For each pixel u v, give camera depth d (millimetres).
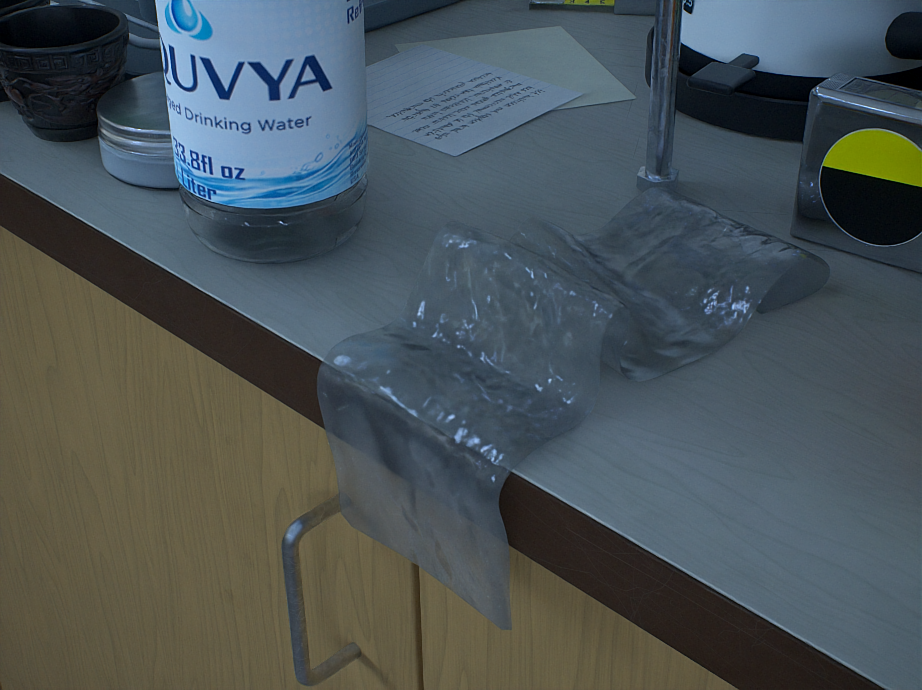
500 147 735
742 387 540
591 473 495
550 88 800
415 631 654
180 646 873
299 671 672
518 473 496
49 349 839
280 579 734
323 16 566
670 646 469
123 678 974
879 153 598
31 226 711
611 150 729
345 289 609
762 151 725
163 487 797
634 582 469
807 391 537
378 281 615
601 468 498
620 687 552
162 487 798
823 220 628
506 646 601
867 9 708
